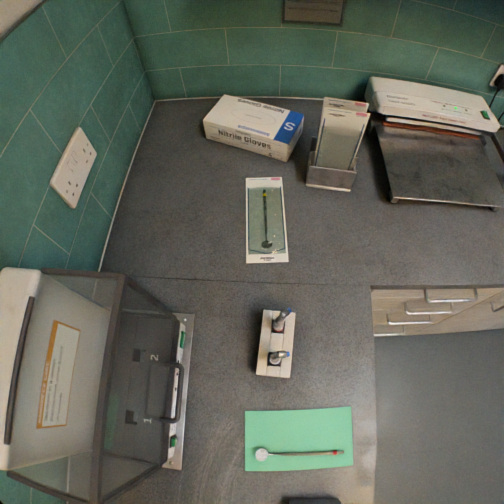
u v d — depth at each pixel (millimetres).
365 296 606
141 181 756
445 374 1328
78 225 561
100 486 225
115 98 657
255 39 712
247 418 506
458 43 628
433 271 624
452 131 755
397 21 615
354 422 497
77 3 429
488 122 675
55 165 472
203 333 583
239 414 513
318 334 576
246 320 593
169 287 627
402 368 1362
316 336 574
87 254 598
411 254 644
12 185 371
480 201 646
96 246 635
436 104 697
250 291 619
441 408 1253
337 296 608
